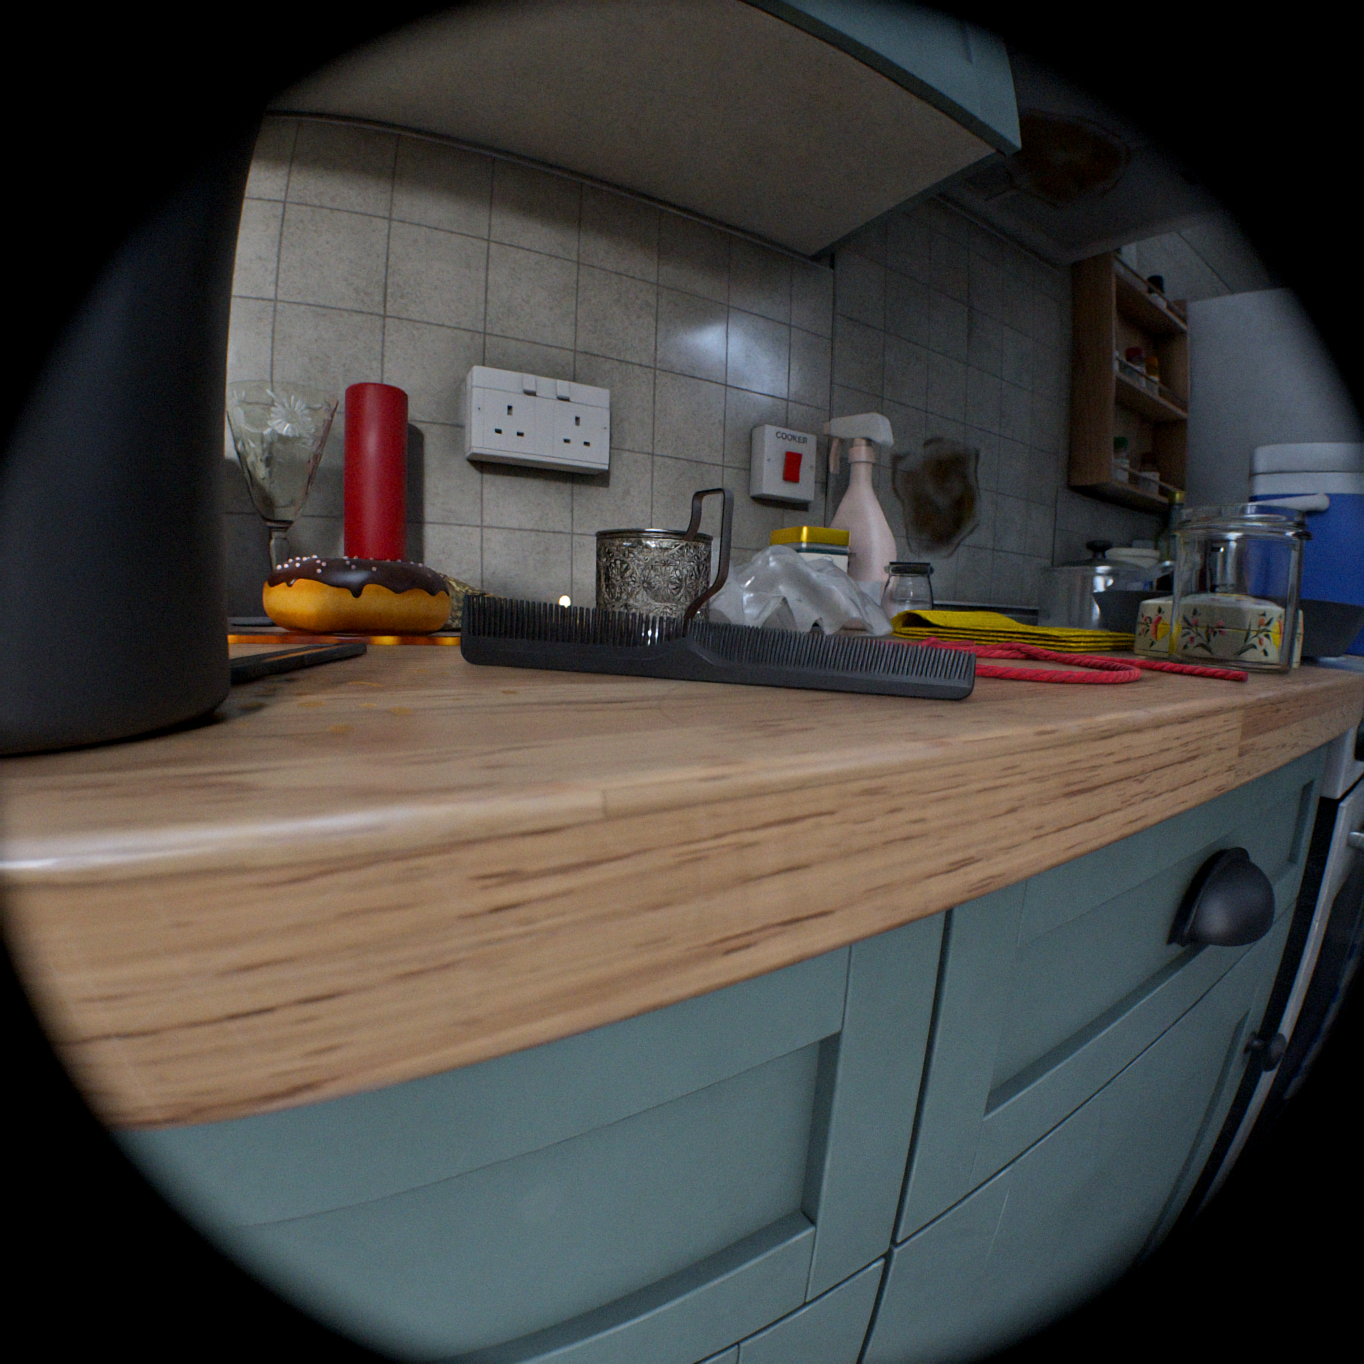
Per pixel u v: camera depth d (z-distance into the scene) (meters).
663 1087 0.128
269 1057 0.069
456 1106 0.105
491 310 0.626
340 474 0.580
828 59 0.469
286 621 0.324
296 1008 0.070
